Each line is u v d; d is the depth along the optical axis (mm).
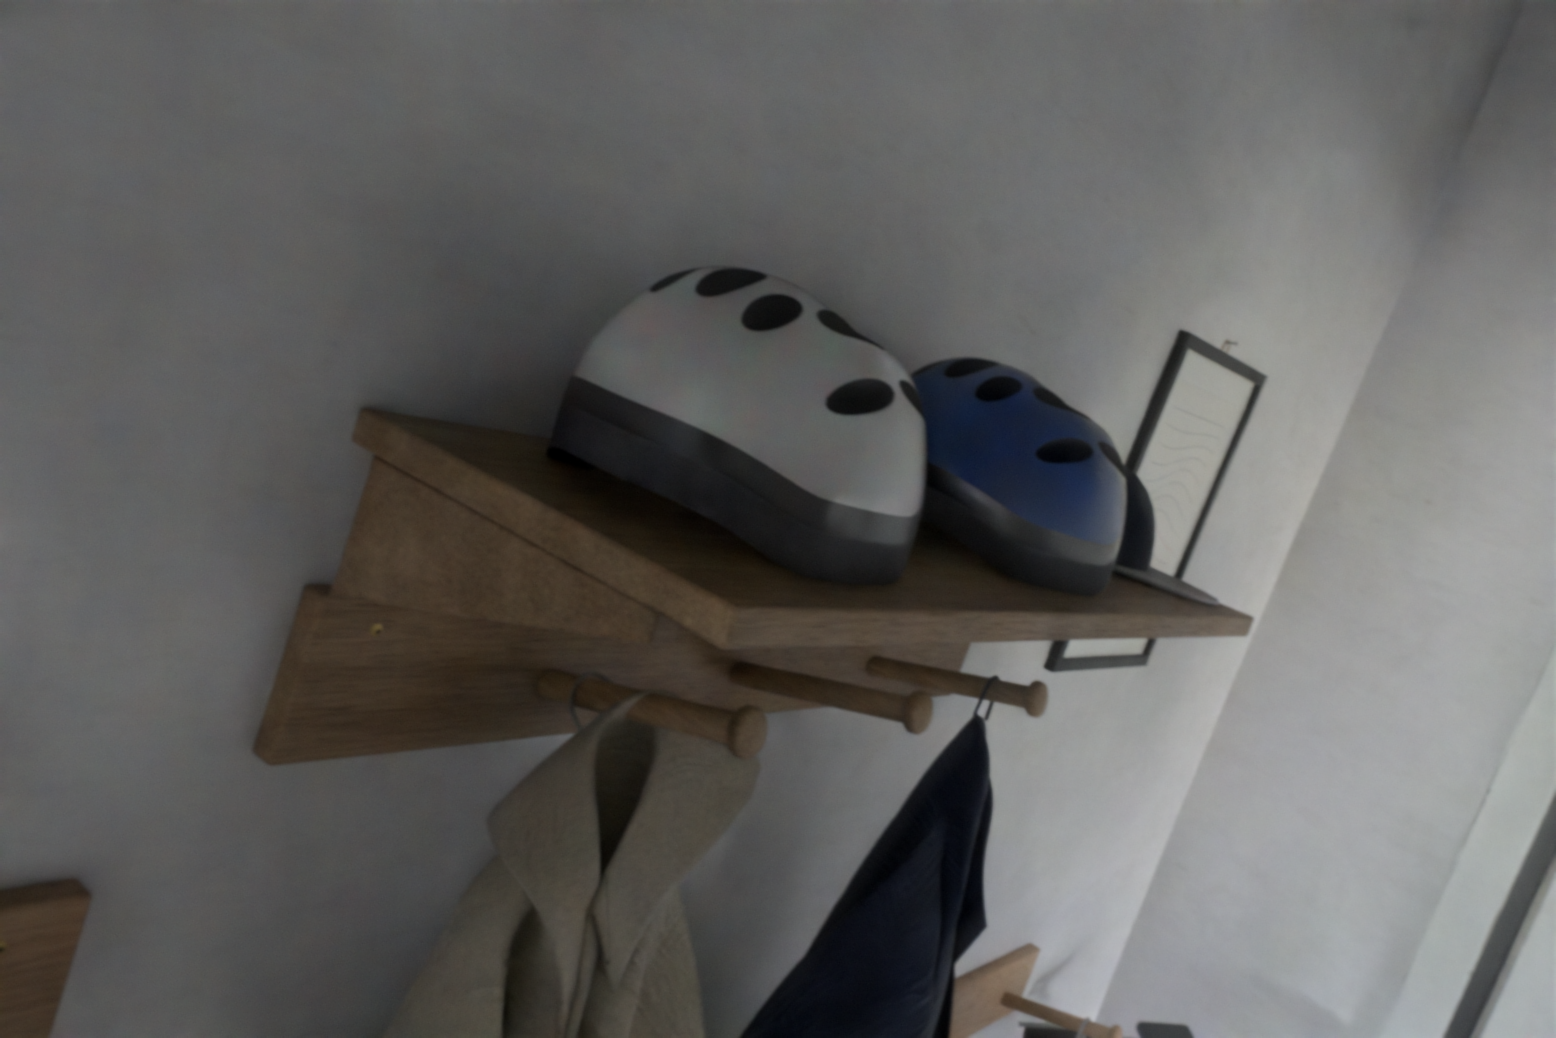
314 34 617
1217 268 1582
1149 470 1637
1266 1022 2282
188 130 588
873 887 1141
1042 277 1252
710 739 795
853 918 1144
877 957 1144
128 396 611
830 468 669
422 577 673
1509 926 2098
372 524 697
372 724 771
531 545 635
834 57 904
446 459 667
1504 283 2163
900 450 711
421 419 730
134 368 608
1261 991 2289
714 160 849
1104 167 1267
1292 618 2300
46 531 605
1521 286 2150
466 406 764
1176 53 1295
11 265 553
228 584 687
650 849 827
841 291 1008
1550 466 2110
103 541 627
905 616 687
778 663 1096
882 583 728
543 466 721
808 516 667
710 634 570
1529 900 2086
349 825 815
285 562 708
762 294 670
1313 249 1824
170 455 637
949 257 1111
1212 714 2320
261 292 642
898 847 1182
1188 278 1525
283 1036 838
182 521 654
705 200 856
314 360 677
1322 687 2267
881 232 1021
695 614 575
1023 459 915
